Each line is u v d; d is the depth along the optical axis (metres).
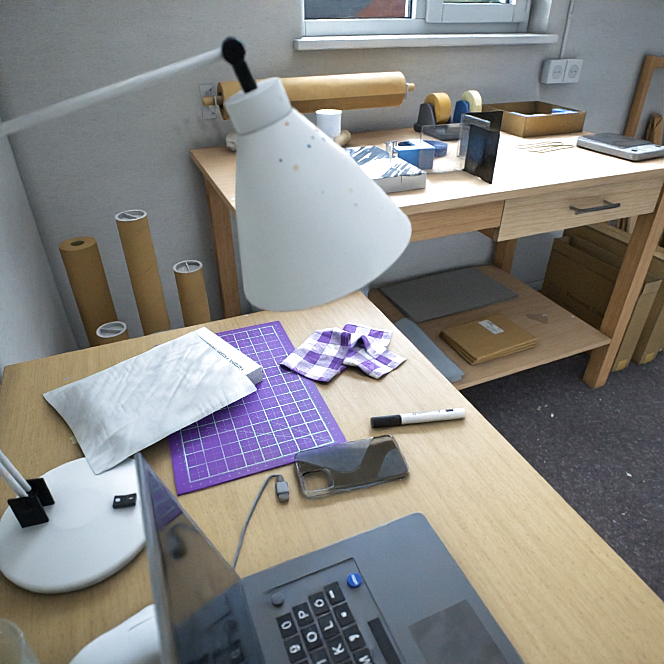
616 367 2.042
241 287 1.947
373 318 1.004
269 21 1.514
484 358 1.697
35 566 0.540
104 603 0.526
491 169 1.267
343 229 0.399
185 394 0.759
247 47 1.528
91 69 1.400
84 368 0.870
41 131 1.429
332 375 0.839
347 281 0.406
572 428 1.781
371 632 0.489
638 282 1.712
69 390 0.776
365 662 0.465
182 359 0.834
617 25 2.001
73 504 0.601
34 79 1.360
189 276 1.401
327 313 1.021
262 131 0.383
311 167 0.389
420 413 0.750
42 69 1.355
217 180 1.315
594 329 1.880
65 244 1.422
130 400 0.748
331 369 0.850
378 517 0.617
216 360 0.831
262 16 1.500
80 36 1.351
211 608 0.382
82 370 0.865
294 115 0.393
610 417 1.826
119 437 0.685
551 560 0.566
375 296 2.095
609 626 0.503
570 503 1.513
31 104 1.386
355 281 0.406
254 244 0.418
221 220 1.675
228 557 0.572
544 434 1.758
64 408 0.759
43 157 1.464
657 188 1.517
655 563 1.343
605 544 0.582
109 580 0.548
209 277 1.872
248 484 0.660
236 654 0.387
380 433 0.737
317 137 0.399
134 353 0.907
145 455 0.702
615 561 0.563
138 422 0.707
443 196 1.200
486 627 0.491
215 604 0.397
